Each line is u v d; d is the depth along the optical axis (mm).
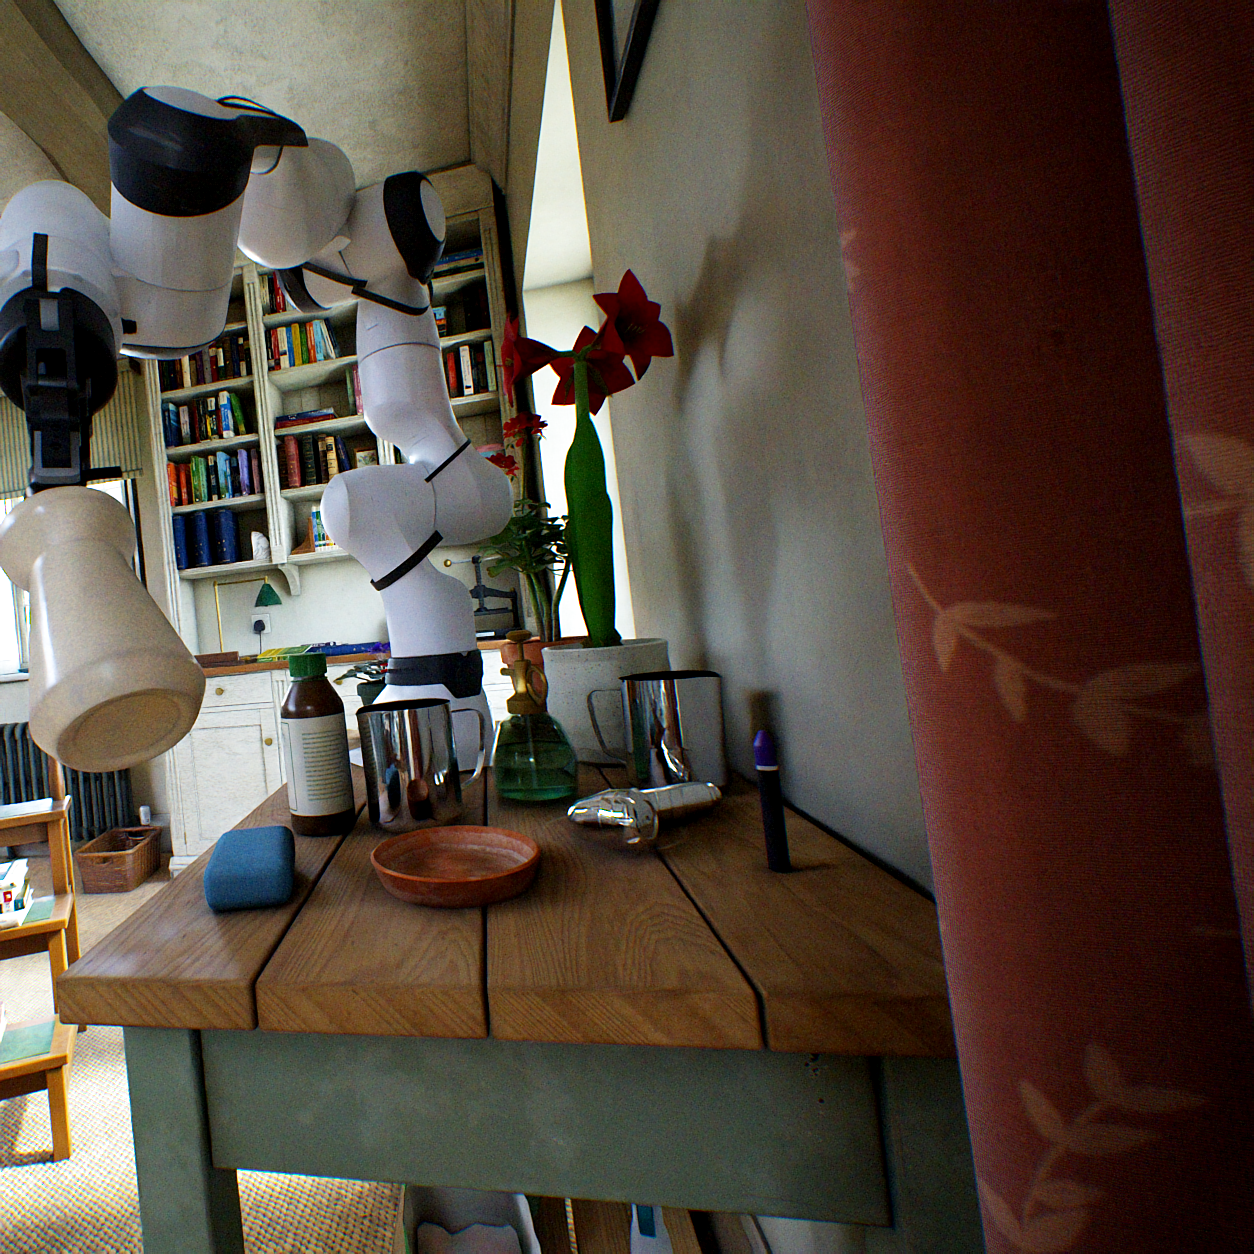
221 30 2010
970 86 149
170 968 418
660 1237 687
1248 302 90
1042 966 152
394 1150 405
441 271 2831
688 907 427
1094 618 145
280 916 477
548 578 2778
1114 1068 147
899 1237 342
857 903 410
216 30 2009
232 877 489
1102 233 142
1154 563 141
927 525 157
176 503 3113
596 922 419
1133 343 141
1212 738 139
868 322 162
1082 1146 150
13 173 2515
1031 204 146
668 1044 340
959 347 152
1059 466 146
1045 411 147
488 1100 393
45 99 1937
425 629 867
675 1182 370
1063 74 143
